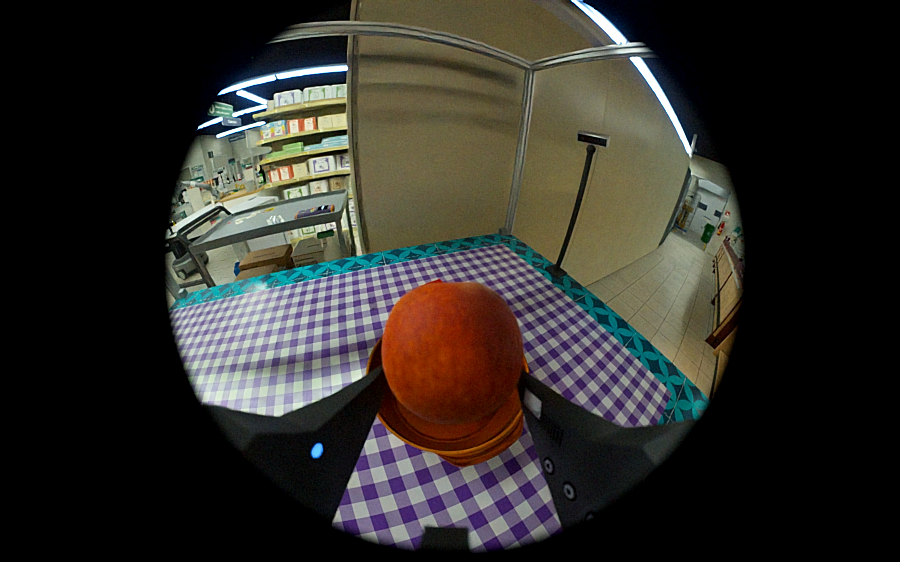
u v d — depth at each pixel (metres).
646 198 1.634
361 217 0.689
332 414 0.050
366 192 0.639
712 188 4.984
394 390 0.073
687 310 1.554
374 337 0.392
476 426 0.252
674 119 2.078
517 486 0.174
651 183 1.533
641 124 0.997
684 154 1.738
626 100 0.822
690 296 1.793
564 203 1.076
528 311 0.486
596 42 0.259
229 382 0.219
